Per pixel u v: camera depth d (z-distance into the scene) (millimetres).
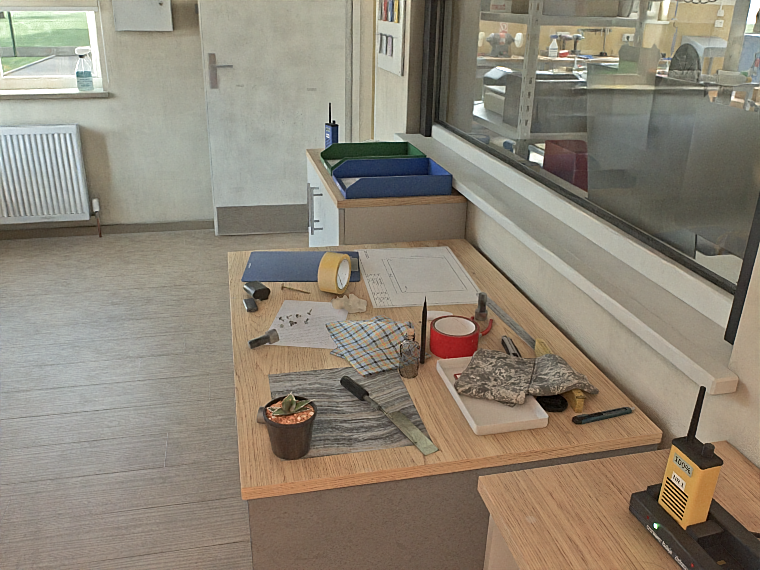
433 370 1382
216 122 4032
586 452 1173
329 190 2190
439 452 1131
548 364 1347
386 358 1404
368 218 2102
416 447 1143
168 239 4246
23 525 1932
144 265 3829
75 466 2185
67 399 2547
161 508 2017
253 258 1940
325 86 4071
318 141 4194
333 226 2191
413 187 2109
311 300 1688
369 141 2690
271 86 4011
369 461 1105
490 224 1981
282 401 1133
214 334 3068
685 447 828
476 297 1725
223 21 3820
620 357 1351
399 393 1297
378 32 3077
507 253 1874
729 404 1052
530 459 1149
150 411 2489
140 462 2214
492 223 1965
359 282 1801
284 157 4192
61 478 2129
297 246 4174
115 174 4191
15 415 2440
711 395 1092
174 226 4387
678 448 834
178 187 4311
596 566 815
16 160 3938
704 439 1115
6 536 1889
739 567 796
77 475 2144
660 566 815
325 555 1136
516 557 848
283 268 1874
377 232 2127
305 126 4142
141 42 3932
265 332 1467
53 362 2800
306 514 1092
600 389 1326
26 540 1878
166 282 3610
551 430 1195
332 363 1400
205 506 2031
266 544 1098
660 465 998
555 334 1543
